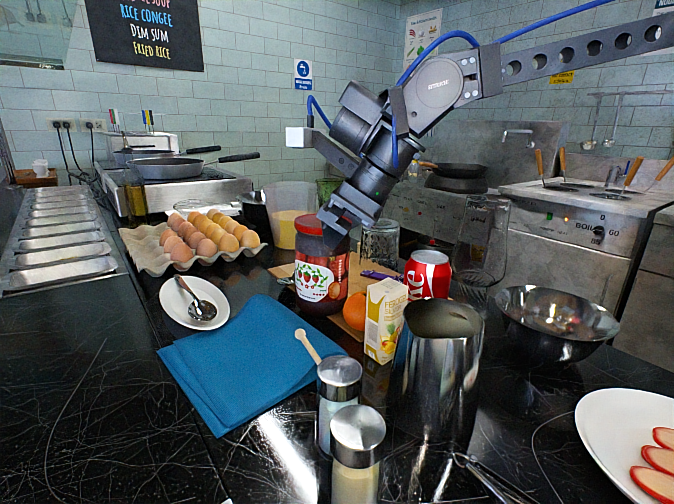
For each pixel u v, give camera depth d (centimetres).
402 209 231.7
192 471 30.5
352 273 69.9
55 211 110.7
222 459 31.6
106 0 181.6
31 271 67.7
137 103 203.1
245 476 30.1
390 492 29.2
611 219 144.1
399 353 34.4
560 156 193.2
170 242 70.6
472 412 34.0
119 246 82.1
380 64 297.4
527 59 39.3
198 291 60.8
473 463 29.6
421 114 40.5
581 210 152.0
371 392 39.8
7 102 171.7
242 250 73.8
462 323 37.4
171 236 71.3
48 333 49.0
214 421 35.2
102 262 74.0
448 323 38.6
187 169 113.4
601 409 36.5
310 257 49.8
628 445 33.4
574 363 45.7
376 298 41.6
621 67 187.7
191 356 43.9
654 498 28.7
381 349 43.3
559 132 204.3
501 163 235.0
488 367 44.5
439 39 37.1
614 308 147.3
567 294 50.2
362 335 49.7
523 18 220.7
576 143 210.6
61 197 128.0
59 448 32.3
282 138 263.3
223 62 224.1
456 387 32.0
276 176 269.4
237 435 34.0
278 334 45.5
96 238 90.4
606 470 28.8
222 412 35.9
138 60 196.6
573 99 207.6
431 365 31.4
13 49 167.9
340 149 48.5
